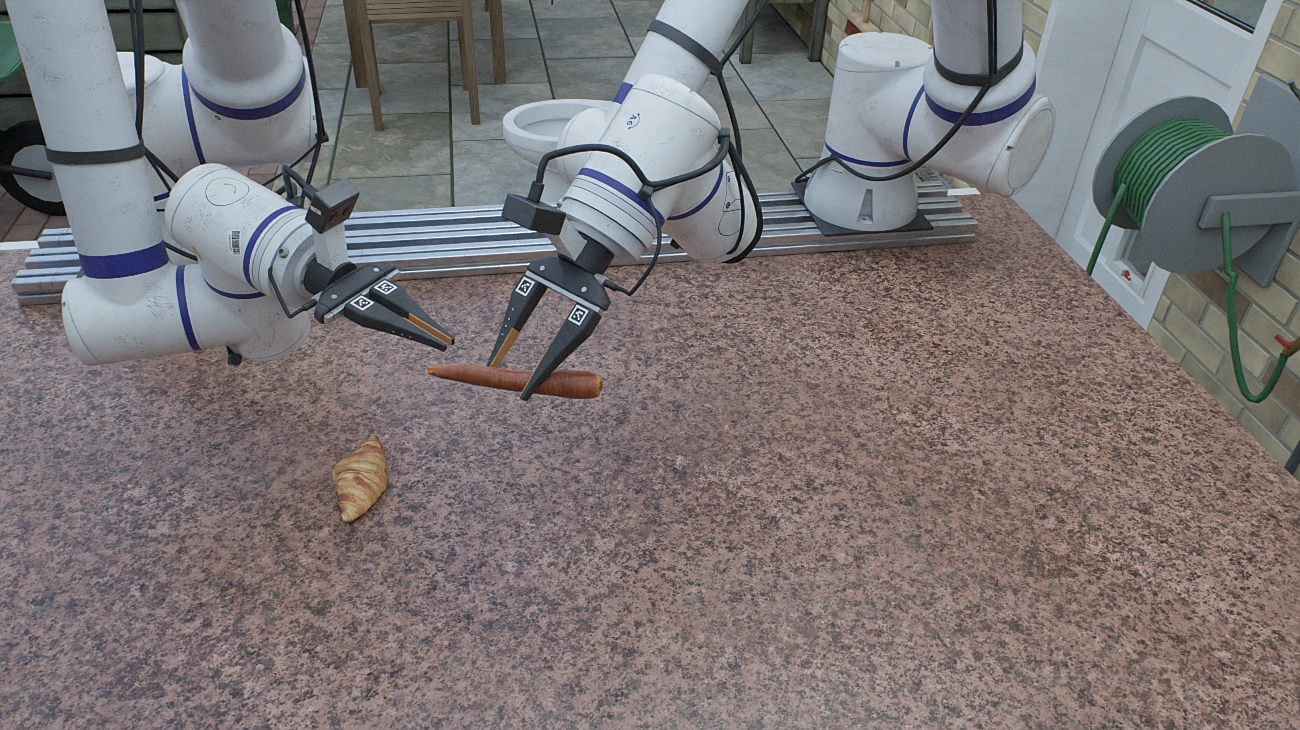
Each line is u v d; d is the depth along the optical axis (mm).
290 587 1075
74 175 1011
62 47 964
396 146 3959
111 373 1362
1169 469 1283
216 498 1178
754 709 974
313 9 5283
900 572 1124
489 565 1110
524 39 5028
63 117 987
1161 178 2053
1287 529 1203
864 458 1278
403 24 5146
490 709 963
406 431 1287
